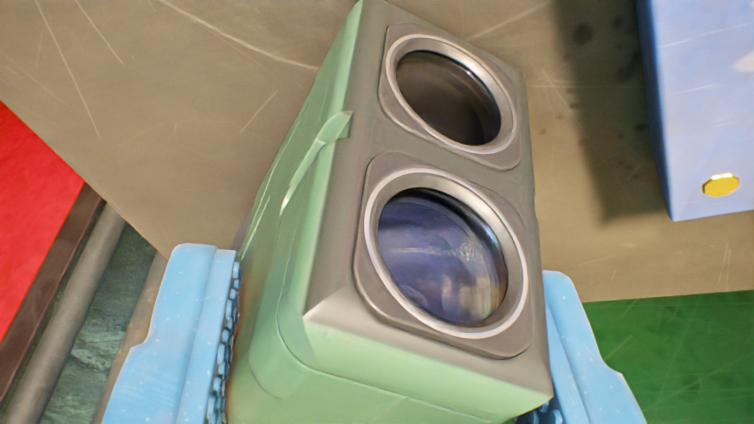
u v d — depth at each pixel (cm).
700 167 11.7
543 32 11.9
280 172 13.1
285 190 11.5
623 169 14.7
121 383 7.6
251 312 10.2
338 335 7.4
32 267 60.2
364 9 11.1
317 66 13.2
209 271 9.3
